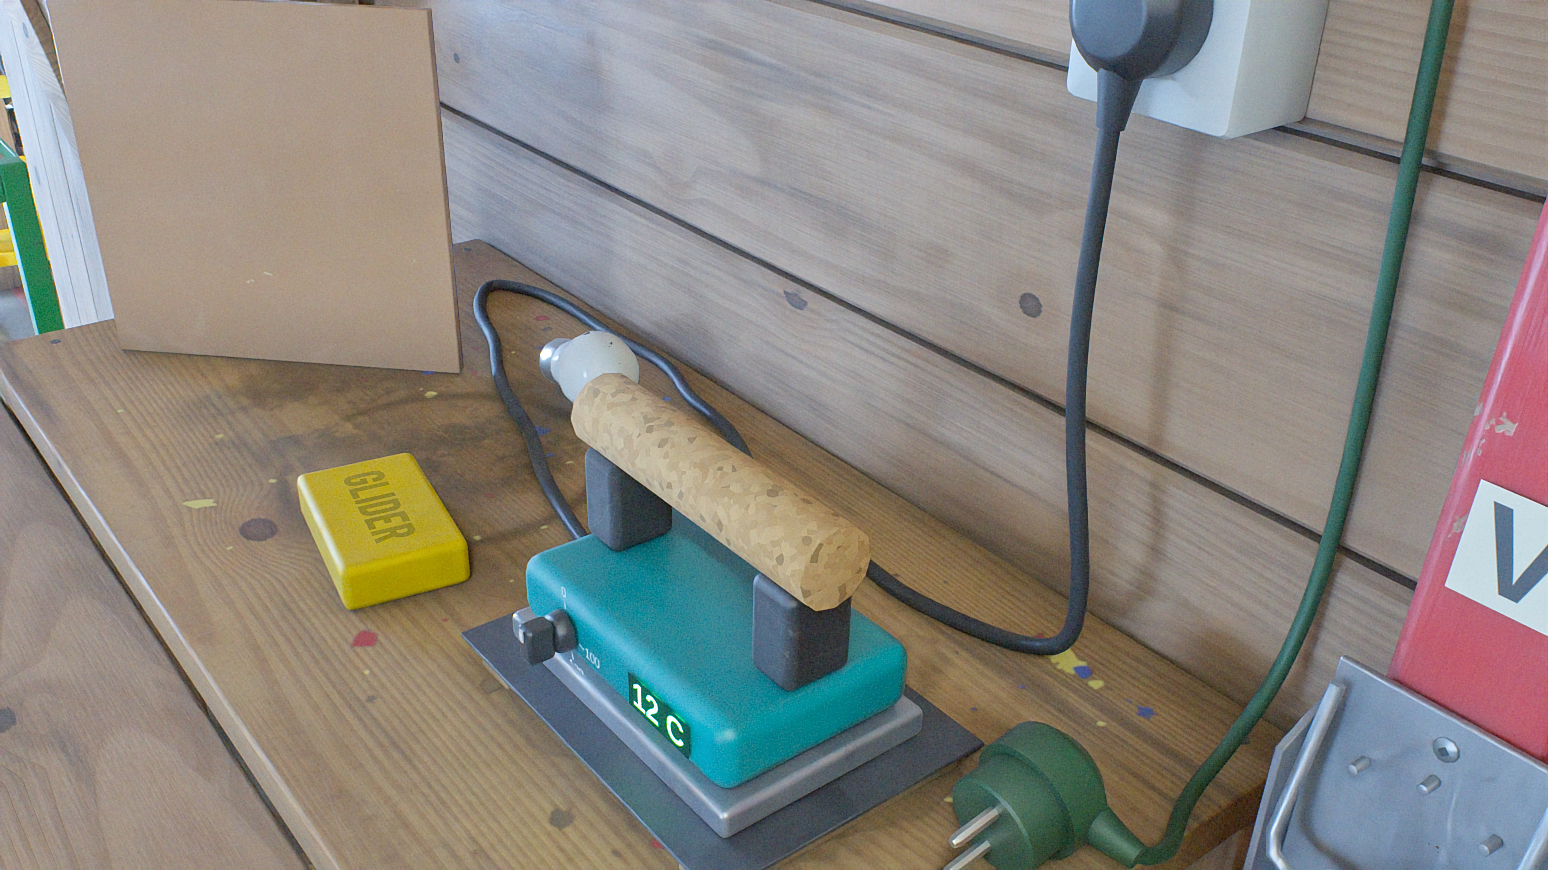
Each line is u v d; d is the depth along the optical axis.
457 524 0.646
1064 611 0.599
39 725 0.550
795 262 0.698
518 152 0.900
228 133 0.728
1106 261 0.541
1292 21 0.432
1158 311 0.528
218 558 0.616
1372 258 0.453
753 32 0.673
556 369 0.742
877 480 0.695
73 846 0.494
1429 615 0.355
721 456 0.471
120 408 0.737
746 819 0.457
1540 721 0.338
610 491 0.517
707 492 0.463
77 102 0.729
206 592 0.594
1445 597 0.351
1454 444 0.449
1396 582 0.485
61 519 0.681
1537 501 0.329
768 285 0.722
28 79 1.854
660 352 0.817
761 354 0.745
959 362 0.633
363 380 0.773
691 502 0.470
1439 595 0.352
